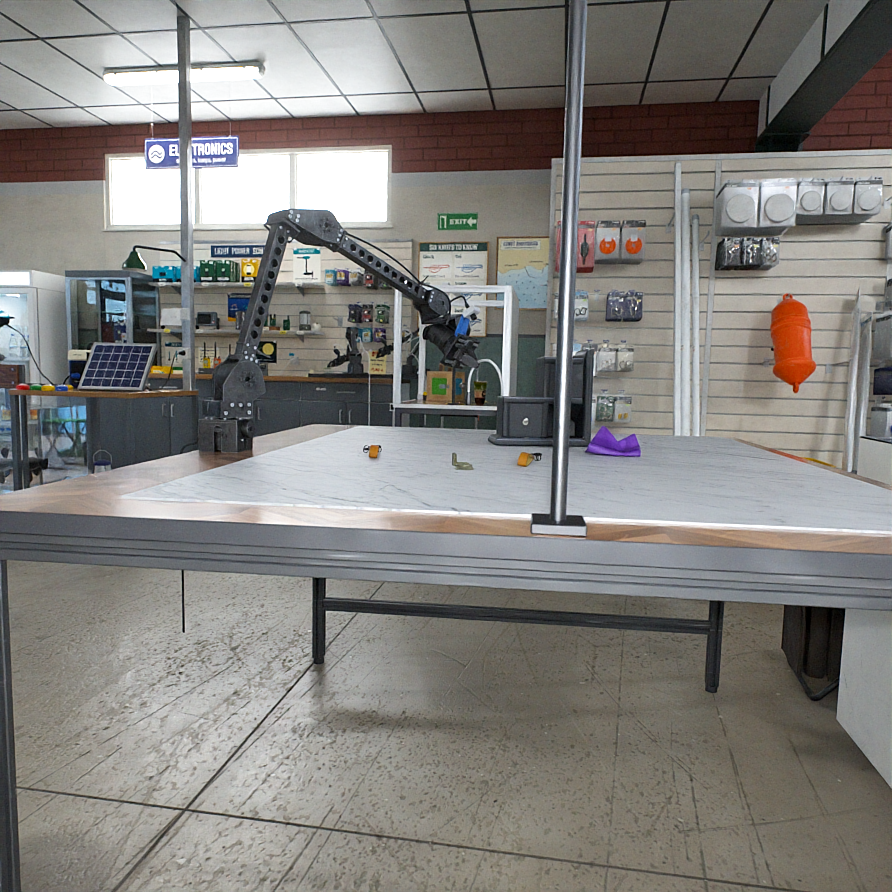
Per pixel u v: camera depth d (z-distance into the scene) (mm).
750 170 4059
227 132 6424
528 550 754
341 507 881
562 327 758
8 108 6235
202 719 1923
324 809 1540
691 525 828
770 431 4187
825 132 5609
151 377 6118
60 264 6832
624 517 851
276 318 6491
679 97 5658
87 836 1435
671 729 1926
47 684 2112
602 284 4252
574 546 748
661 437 2014
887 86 5505
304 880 1325
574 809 1560
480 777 1676
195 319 6477
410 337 5900
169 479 1081
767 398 4171
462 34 4689
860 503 987
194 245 6553
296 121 6308
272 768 1694
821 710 2057
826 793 1642
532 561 765
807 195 3780
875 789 1663
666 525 824
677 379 3785
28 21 4644
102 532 812
